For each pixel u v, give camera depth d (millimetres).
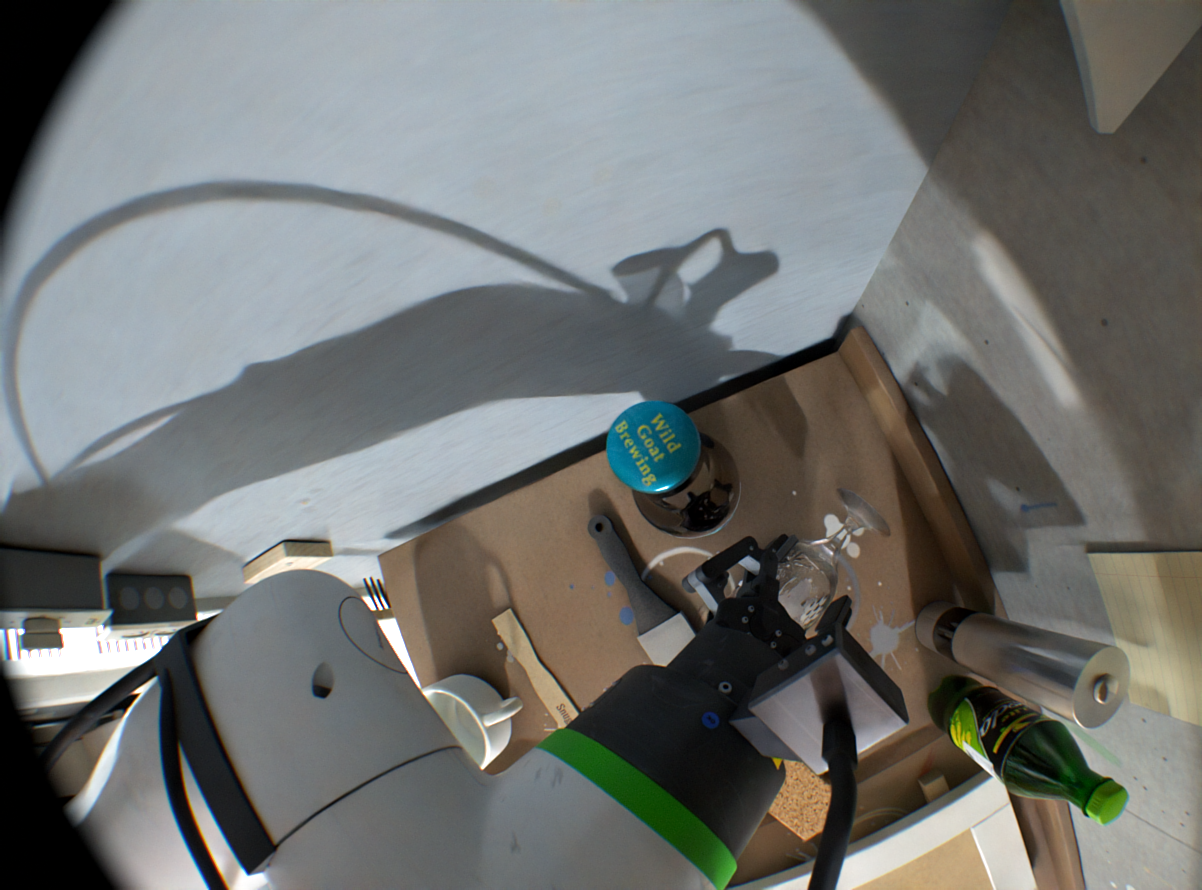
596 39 87
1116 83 65
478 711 288
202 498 144
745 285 270
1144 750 170
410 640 351
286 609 96
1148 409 143
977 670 256
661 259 208
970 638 271
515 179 123
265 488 185
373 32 51
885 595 374
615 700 157
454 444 285
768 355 416
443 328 173
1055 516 233
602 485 395
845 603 304
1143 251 116
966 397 285
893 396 367
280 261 89
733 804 125
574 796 106
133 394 67
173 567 165
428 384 205
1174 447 133
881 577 378
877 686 121
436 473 314
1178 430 129
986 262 208
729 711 154
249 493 177
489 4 62
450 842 74
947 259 240
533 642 358
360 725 87
